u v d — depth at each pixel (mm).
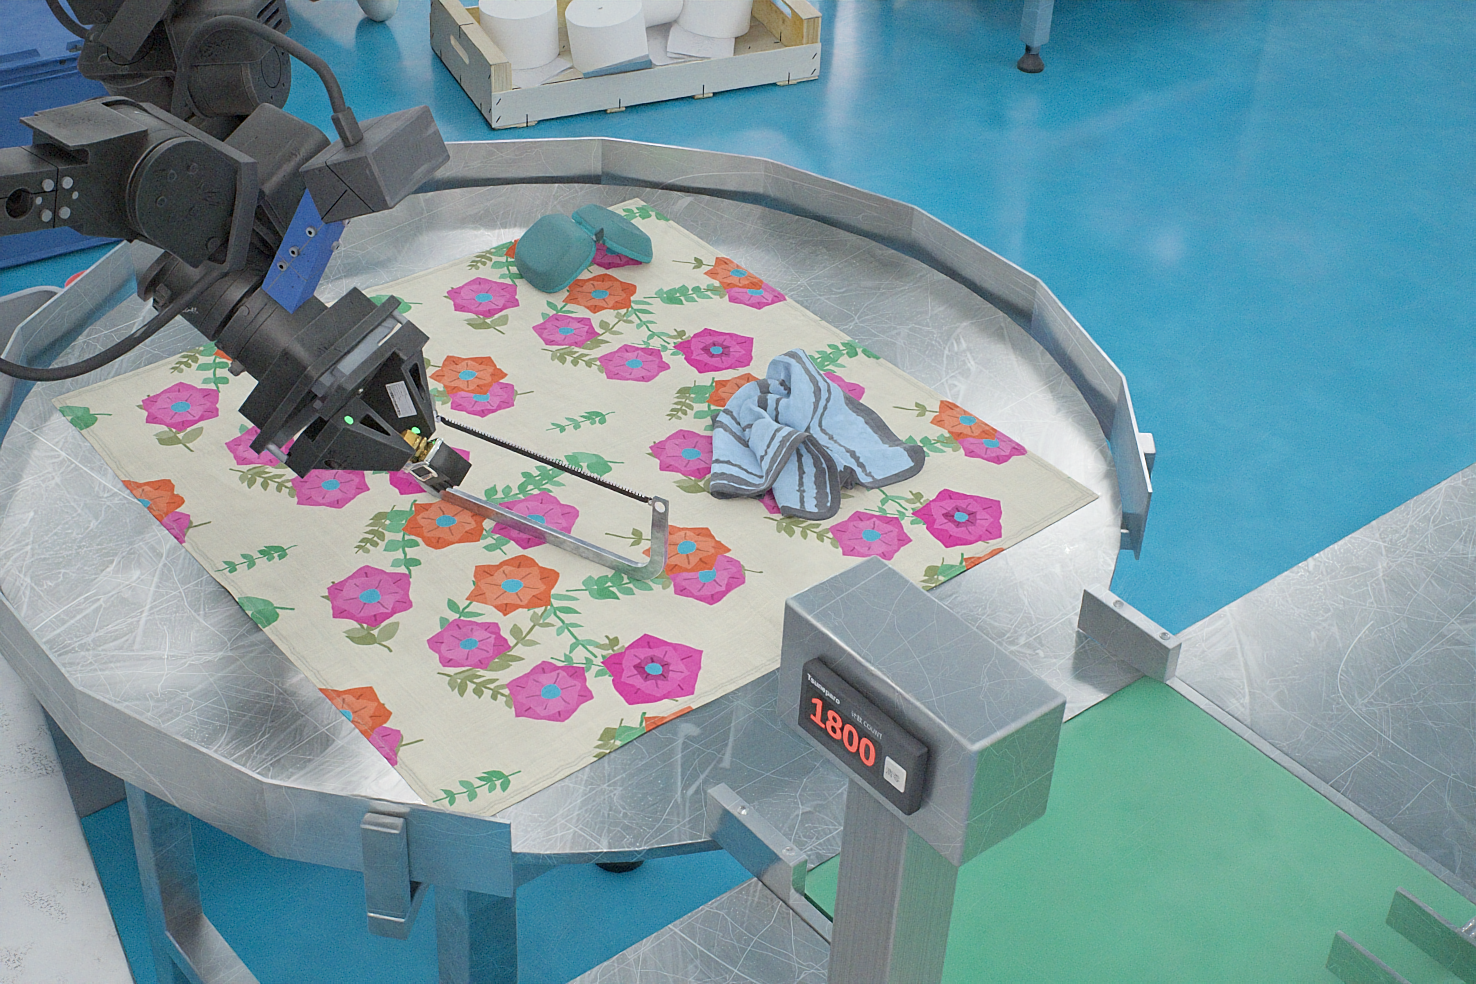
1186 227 3460
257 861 2272
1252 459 2950
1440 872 1265
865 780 934
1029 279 1736
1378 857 1271
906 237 1834
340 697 1353
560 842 1264
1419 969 1203
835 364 1685
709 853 2313
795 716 976
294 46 1114
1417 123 3802
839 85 3809
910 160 3597
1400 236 3471
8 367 1130
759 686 1381
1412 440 3006
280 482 1528
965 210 3469
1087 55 3959
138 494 1509
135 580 1436
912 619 941
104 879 2241
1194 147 3685
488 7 3737
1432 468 2954
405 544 1479
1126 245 3404
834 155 3598
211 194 1143
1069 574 1489
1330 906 1238
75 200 1096
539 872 1345
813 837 1268
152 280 1192
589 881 2272
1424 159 3692
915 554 1497
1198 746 1341
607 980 1172
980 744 881
